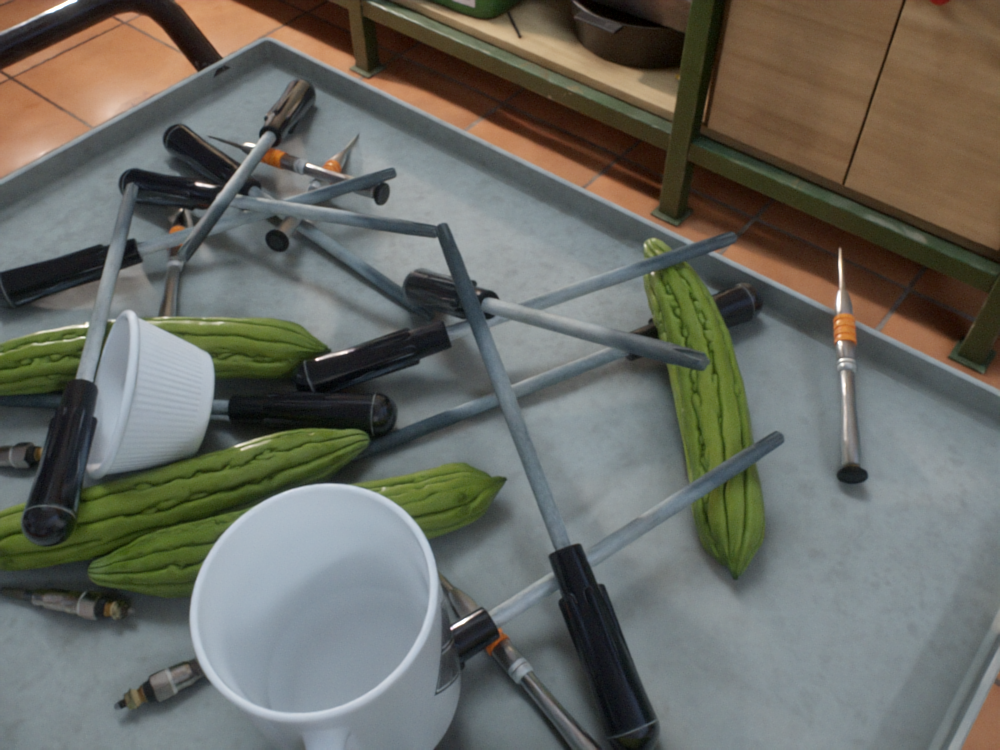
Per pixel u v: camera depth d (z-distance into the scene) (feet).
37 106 6.806
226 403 1.665
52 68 7.129
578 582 1.329
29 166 2.069
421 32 6.427
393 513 1.102
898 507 1.575
